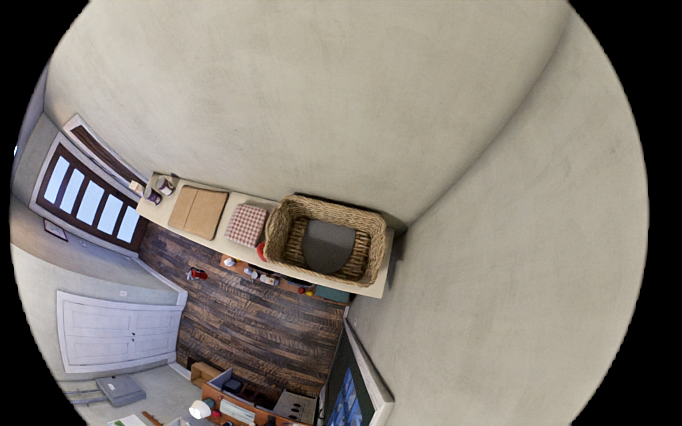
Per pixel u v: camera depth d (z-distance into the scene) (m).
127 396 0.620
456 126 0.306
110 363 0.778
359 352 0.863
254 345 2.198
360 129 0.398
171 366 1.801
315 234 0.842
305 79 0.309
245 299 2.428
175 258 2.612
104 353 0.757
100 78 0.239
